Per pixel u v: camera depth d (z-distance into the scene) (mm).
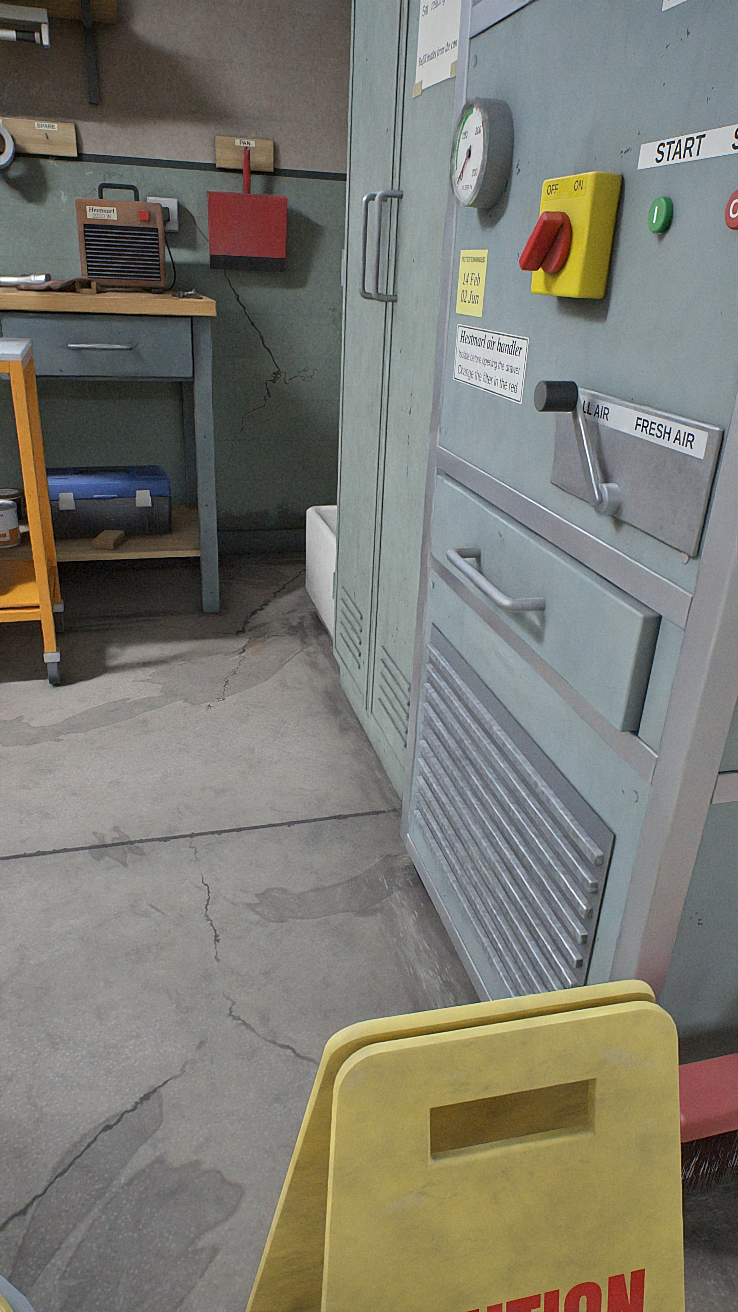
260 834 1615
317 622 2588
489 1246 490
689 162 642
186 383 2807
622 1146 501
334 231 2792
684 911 777
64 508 2532
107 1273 907
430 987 1289
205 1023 1209
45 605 2045
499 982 1127
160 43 2463
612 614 762
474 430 1078
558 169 830
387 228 1482
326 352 2946
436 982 1298
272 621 2579
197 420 2375
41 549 1988
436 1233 481
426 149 1283
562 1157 492
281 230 2689
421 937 1384
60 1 2220
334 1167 459
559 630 861
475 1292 493
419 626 1340
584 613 810
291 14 2516
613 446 759
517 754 998
